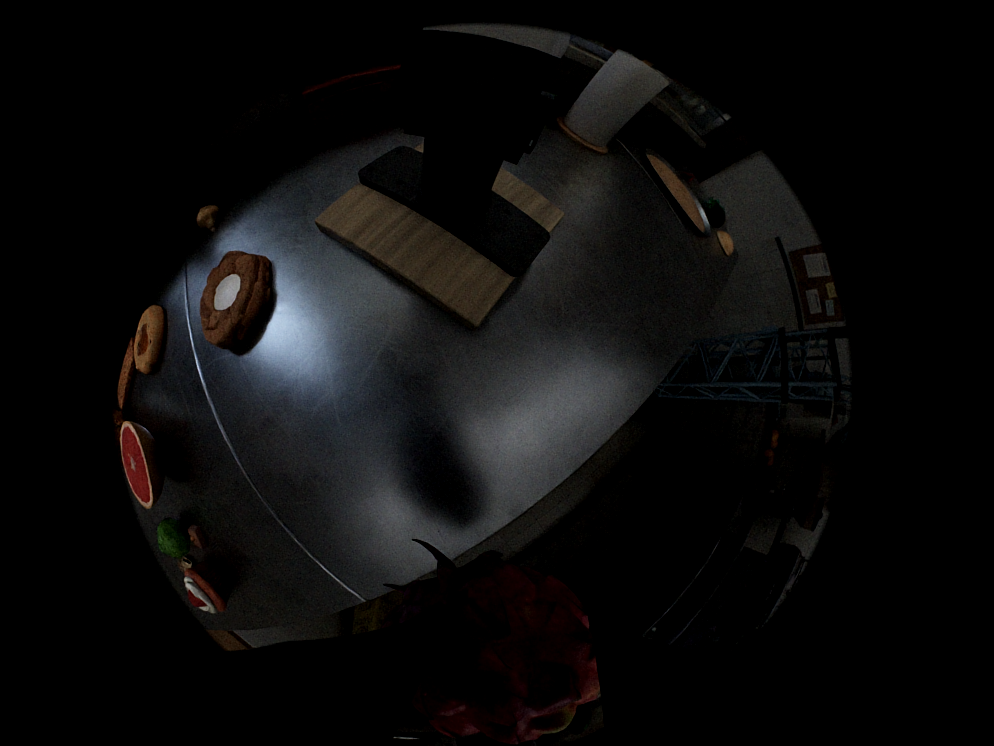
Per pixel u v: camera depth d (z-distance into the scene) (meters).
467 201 0.137
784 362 0.364
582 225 0.225
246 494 0.129
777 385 0.381
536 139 0.078
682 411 1.365
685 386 0.833
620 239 0.245
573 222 0.221
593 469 1.339
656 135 0.398
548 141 0.217
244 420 0.133
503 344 0.197
